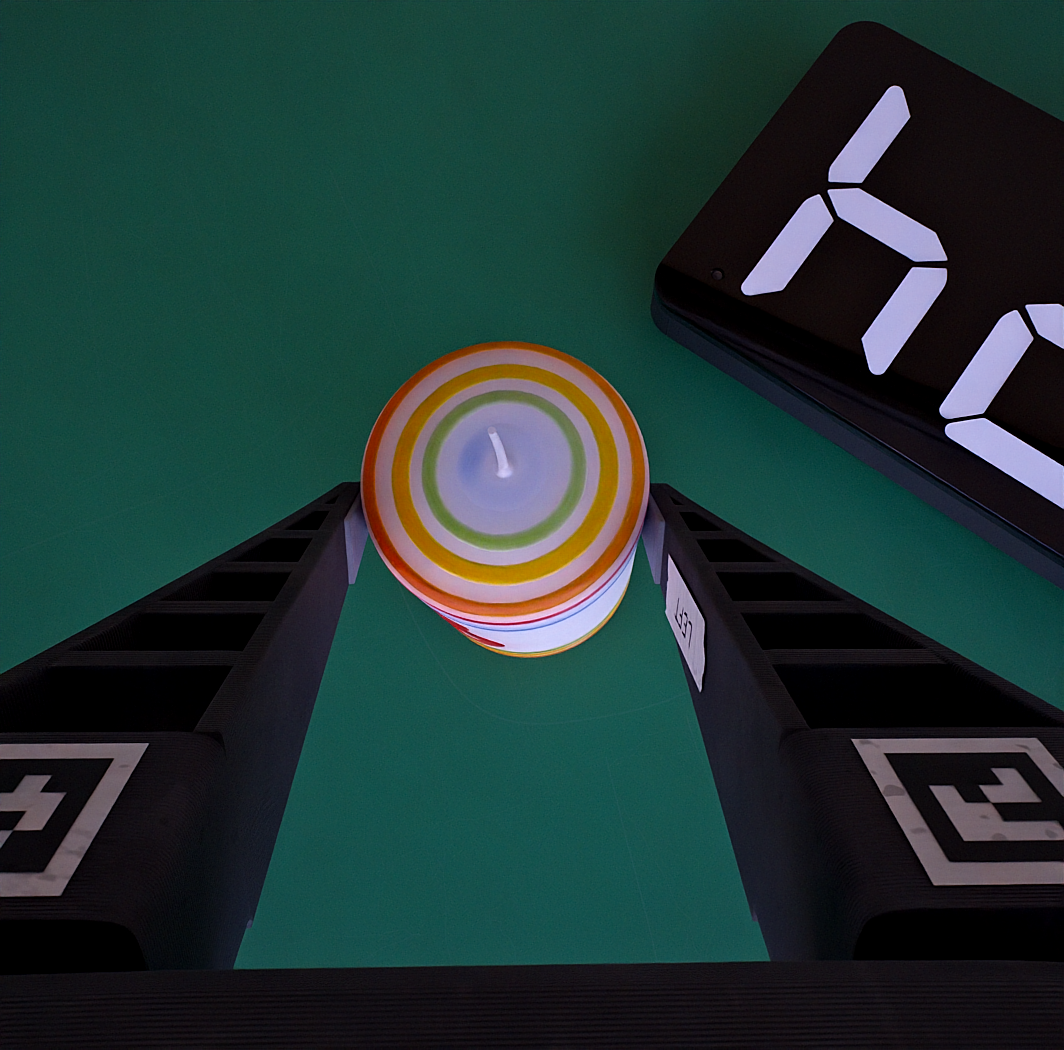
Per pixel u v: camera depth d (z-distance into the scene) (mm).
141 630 111
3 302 245
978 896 67
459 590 146
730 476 222
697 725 209
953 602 211
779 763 87
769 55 248
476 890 203
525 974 58
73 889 67
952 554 214
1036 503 198
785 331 211
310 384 234
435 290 238
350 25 258
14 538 229
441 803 208
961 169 218
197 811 78
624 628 215
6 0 268
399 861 206
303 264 242
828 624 114
